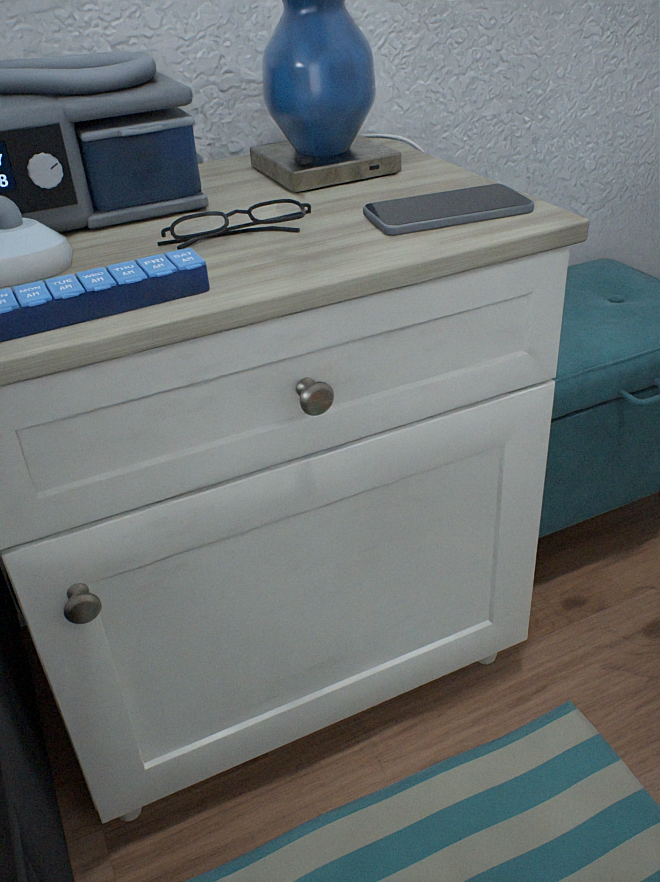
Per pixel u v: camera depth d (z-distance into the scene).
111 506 0.687
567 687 1.070
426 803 0.937
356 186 0.869
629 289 1.210
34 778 0.800
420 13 1.039
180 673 0.827
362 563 0.864
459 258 0.702
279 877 0.876
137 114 0.799
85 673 0.764
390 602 0.914
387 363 0.748
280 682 0.900
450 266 0.702
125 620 0.762
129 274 0.624
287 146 0.931
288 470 0.750
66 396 0.621
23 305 0.591
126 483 0.682
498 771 0.966
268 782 0.979
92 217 0.784
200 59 0.954
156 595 0.764
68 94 0.757
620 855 0.876
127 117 0.790
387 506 0.838
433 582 0.930
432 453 0.819
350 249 0.715
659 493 1.316
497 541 0.935
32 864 0.662
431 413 0.792
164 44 0.929
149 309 0.632
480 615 1.000
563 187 1.271
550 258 0.761
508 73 1.134
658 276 1.458
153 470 0.687
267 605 0.833
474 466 0.865
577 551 1.286
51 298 0.598
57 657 0.740
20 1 0.851
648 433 1.138
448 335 0.763
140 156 0.777
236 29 0.954
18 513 0.652
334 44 0.811
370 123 1.083
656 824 0.901
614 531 1.320
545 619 1.171
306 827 0.921
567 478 1.109
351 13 1.002
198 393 0.678
